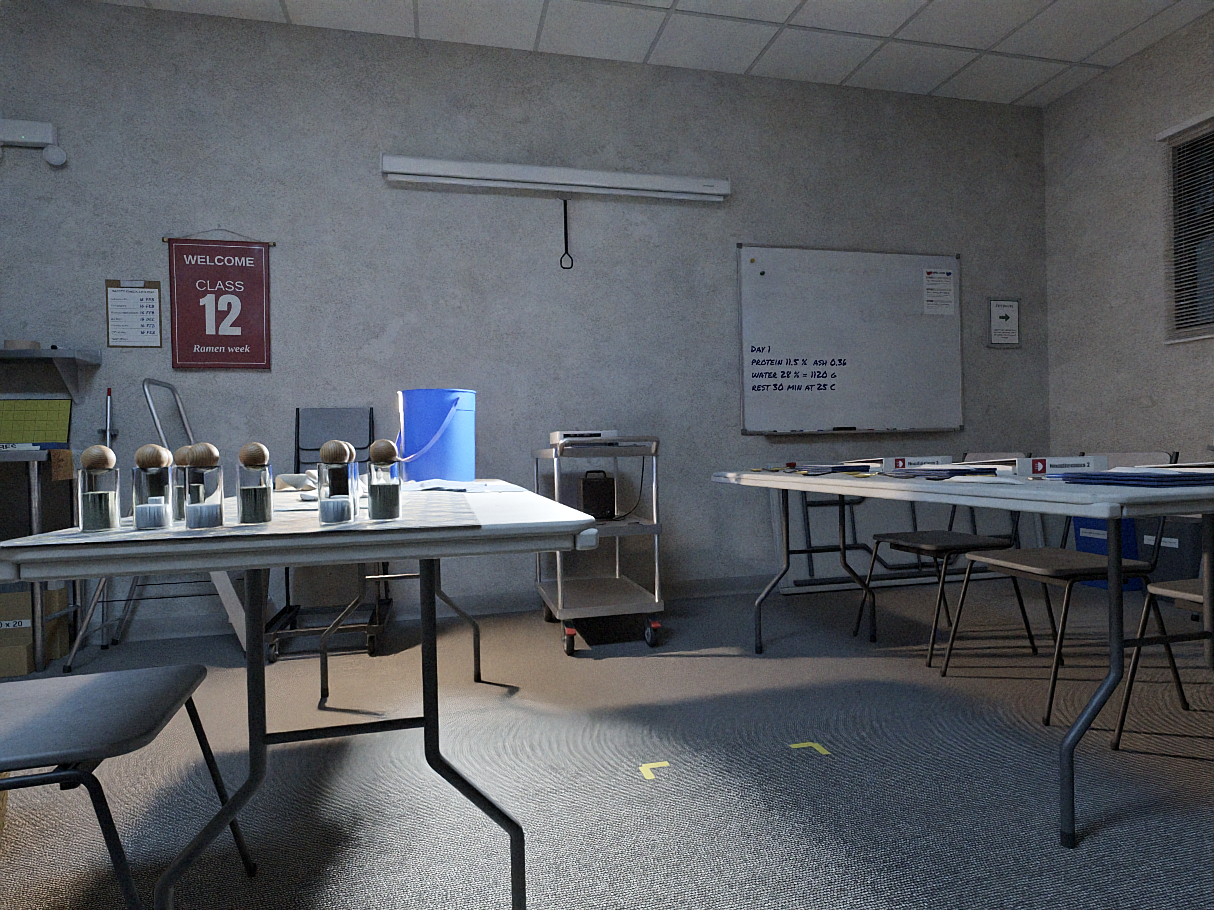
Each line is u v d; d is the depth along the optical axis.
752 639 3.017
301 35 3.431
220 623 3.345
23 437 3.120
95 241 3.224
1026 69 4.006
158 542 0.858
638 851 1.439
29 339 3.163
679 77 3.893
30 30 3.163
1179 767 1.747
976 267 4.354
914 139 4.248
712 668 2.631
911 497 1.703
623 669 2.646
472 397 2.390
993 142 4.383
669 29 3.542
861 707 2.201
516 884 1.148
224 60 3.351
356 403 3.493
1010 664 2.591
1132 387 3.943
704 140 3.928
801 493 4.002
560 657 2.822
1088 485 1.451
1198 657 2.618
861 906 1.250
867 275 4.158
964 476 1.681
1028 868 1.349
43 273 3.175
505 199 3.666
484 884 1.341
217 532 0.914
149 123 3.276
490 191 3.648
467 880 1.355
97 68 3.225
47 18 3.178
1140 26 3.616
